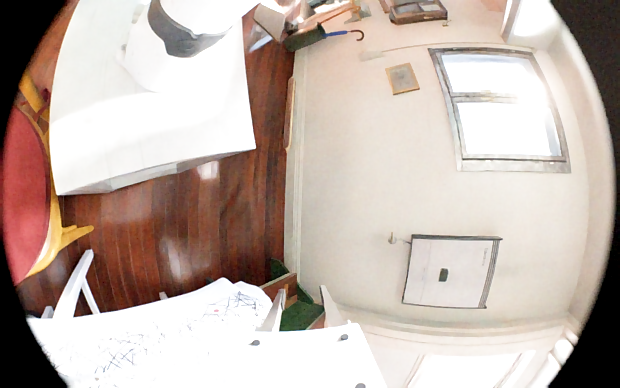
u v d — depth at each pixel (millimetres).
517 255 527
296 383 56
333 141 1321
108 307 346
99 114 111
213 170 945
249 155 1183
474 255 647
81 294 245
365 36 1166
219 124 295
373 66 1138
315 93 1442
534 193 482
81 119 88
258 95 1219
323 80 1401
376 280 1067
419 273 822
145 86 161
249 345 86
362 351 75
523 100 474
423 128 948
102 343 68
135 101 155
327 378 58
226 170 1025
